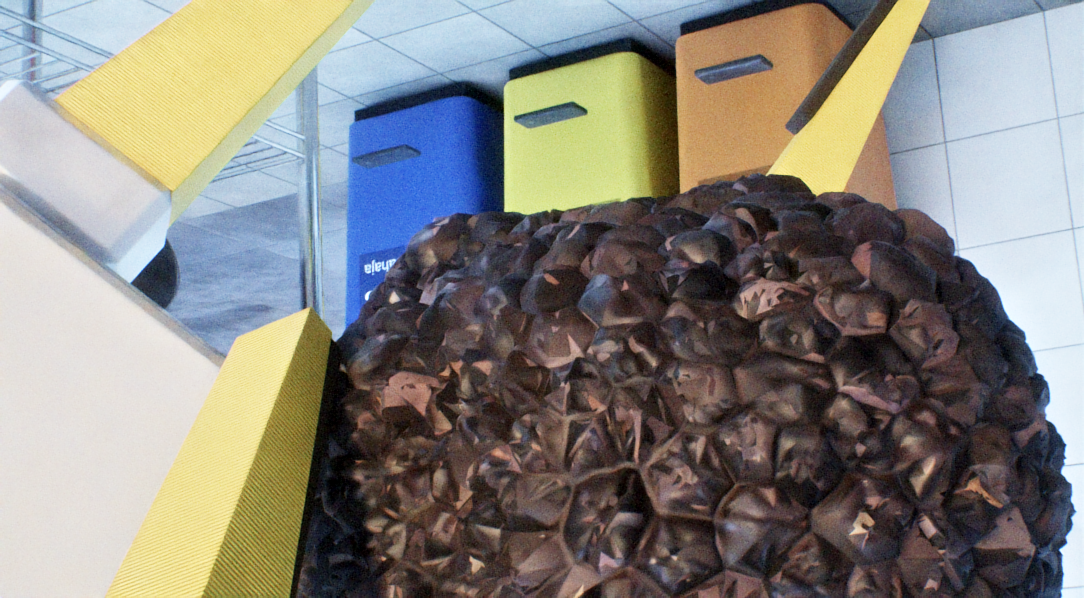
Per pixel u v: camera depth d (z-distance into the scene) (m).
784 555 0.108
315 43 0.210
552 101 3.070
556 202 3.019
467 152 3.153
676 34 3.047
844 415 0.110
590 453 0.109
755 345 0.112
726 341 0.112
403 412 0.120
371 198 3.221
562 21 2.961
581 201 2.994
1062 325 2.927
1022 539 0.114
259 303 4.707
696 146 2.906
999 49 3.071
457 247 0.136
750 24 2.907
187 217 3.914
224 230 4.029
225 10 0.207
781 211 0.126
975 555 0.114
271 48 0.207
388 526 0.116
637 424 0.108
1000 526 0.115
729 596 0.107
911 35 0.236
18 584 0.161
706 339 0.111
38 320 0.169
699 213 0.129
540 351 0.113
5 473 0.164
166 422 0.169
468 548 0.113
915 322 0.116
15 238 0.171
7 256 0.170
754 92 2.875
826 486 0.109
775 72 2.864
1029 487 0.116
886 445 0.111
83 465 0.166
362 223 3.219
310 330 0.122
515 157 3.082
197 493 0.107
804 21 2.859
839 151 0.226
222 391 0.119
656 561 0.106
